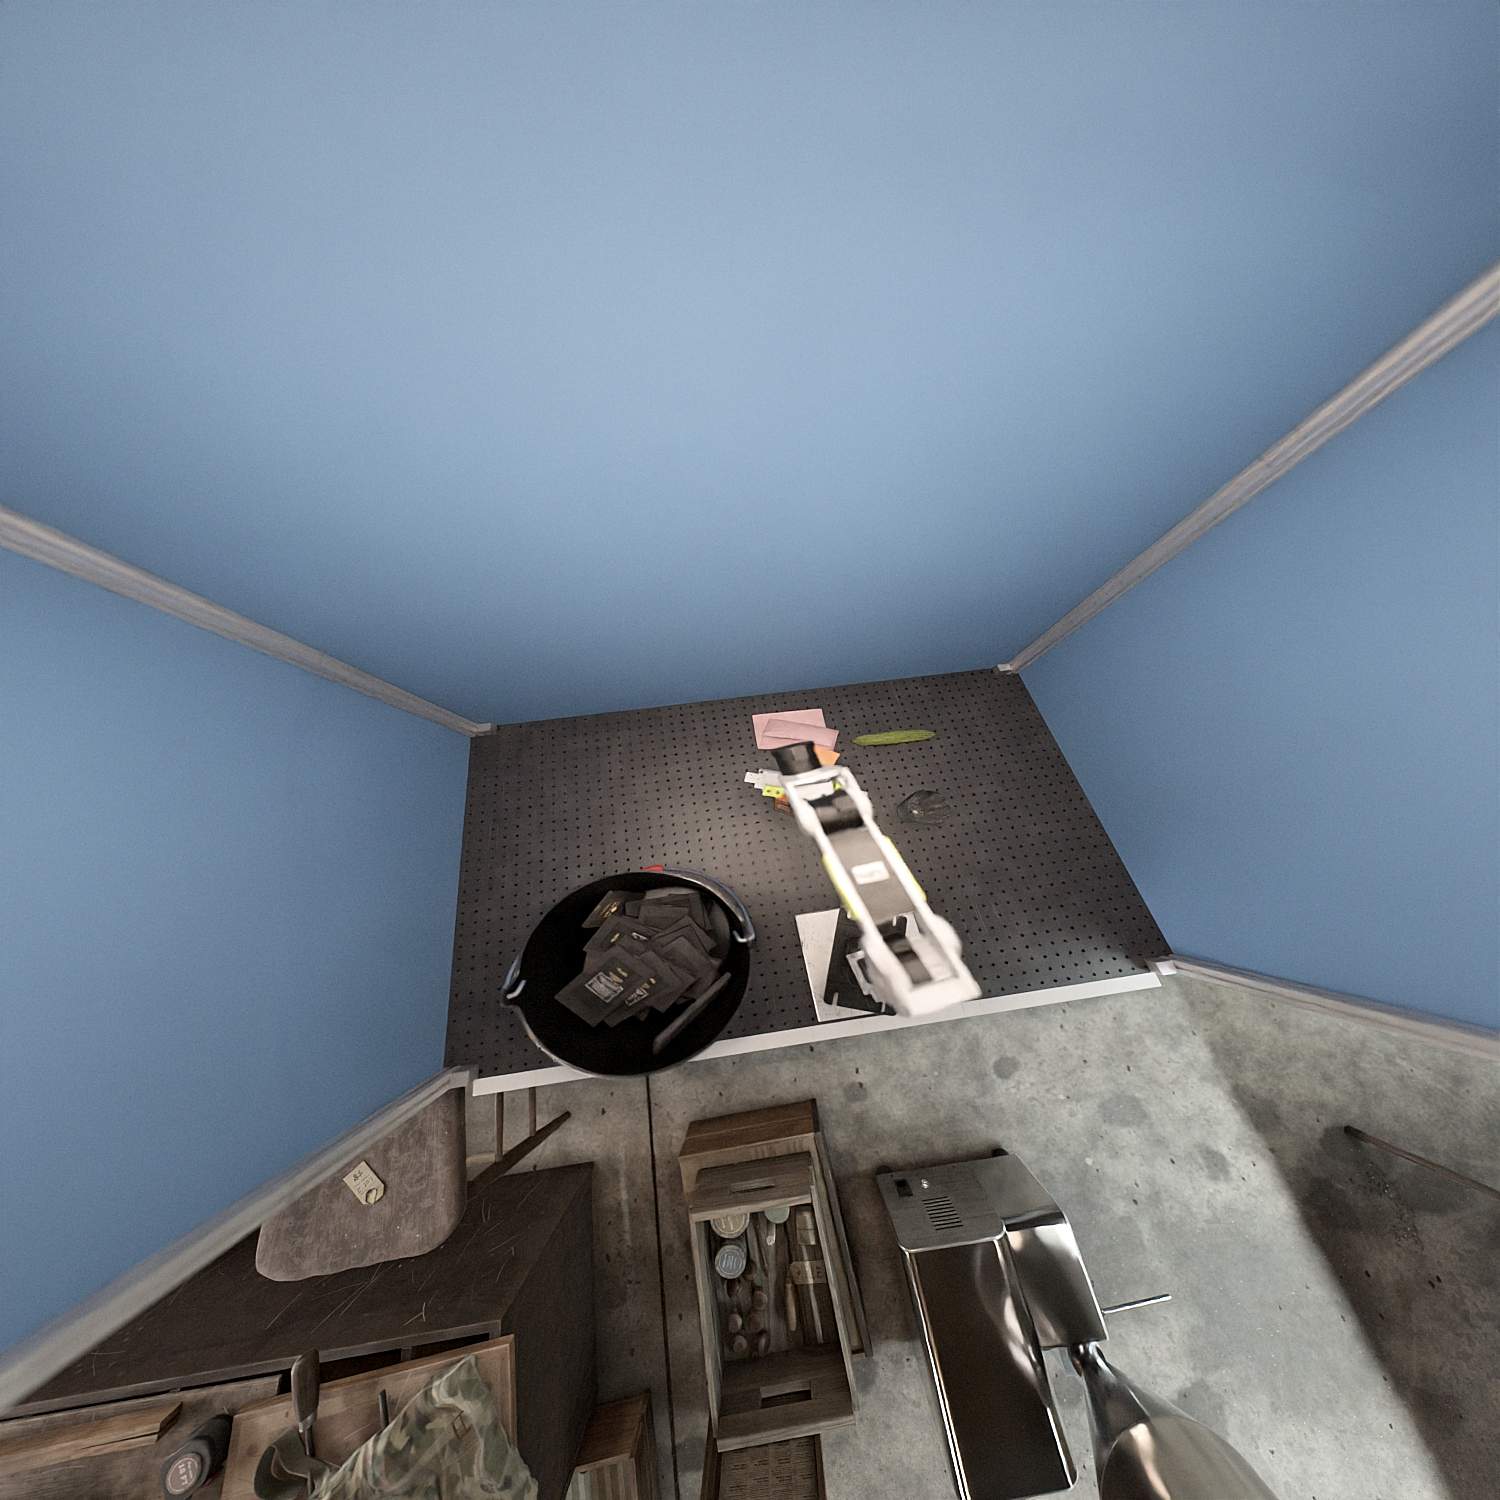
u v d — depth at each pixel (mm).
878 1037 1330
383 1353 903
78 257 241
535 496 426
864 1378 1039
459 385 326
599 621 645
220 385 306
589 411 356
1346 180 280
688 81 213
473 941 797
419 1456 687
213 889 472
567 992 598
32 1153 332
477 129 218
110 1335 863
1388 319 369
